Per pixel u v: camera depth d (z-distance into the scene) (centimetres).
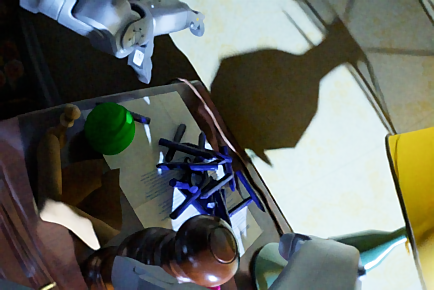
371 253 37.0
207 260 20.2
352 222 56.2
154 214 40.4
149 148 45.5
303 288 9.9
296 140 59.1
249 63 60.6
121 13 28.9
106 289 28.1
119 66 80.8
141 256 23.9
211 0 61.4
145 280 12.5
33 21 104.0
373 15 45.0
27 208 28.6
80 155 36.8
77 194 30.3
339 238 42.1
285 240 22.6
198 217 22.4
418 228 24.7
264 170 64.6
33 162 31.7
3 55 94.4
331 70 52.1
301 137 58.4
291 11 53.1
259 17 56.9
